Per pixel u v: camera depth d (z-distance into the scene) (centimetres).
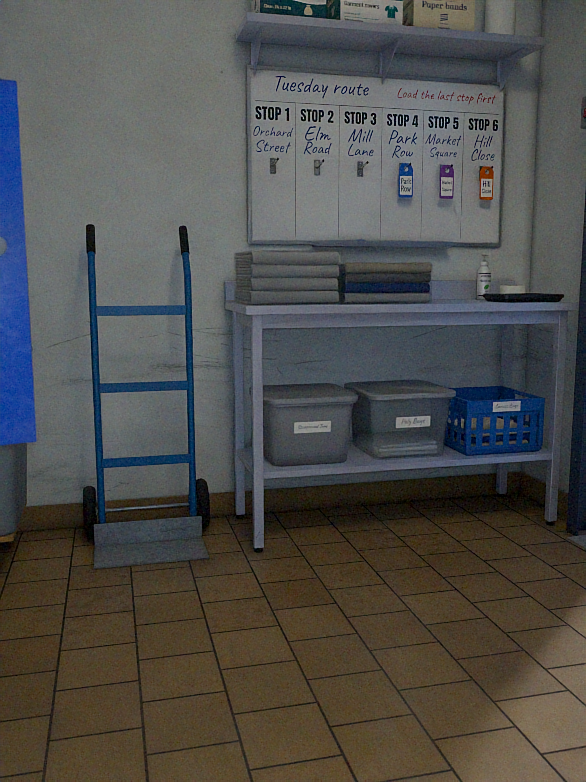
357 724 168.3
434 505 328.7
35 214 280.0
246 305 258.4
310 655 198.9
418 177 313.2
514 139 322.7
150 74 282.7
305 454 277.9
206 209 295.1
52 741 162.2
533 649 202.0
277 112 294.9
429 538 287.4
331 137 301.7
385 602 231.1
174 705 175.8
